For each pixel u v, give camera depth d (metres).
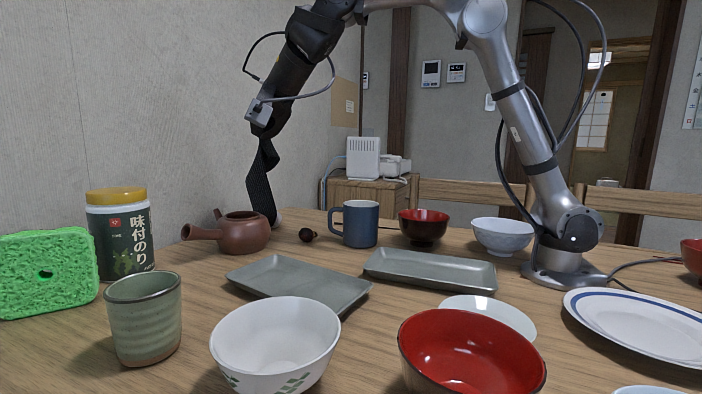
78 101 0.541
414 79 2.486
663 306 0.419
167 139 0.696
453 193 1.076
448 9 0.499
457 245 0.699
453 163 2.469
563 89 3.308
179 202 0.738
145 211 0.511
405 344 0.281
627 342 0.363
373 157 1.246
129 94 0.615
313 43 0.511
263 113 0.520
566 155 3.391
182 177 0.739
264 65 0.961
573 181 6.529
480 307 0.416
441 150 2.490
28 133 0.487
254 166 0.724
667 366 0.333
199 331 0.377
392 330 0.387
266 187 0.709
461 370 0.297
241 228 0.605
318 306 0.330
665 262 0.623
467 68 2.320
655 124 1.957
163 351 0.324
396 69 2.453
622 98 5.995
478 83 2.307
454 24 0.504
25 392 0.285
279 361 0.317
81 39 0.537
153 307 0.307
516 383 0.265
